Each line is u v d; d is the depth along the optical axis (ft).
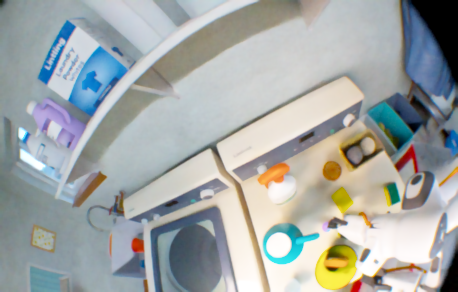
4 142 1.097
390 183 0.911
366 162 1.117
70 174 1.766
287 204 1.725
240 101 1.939
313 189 1.597
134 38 0.806
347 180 1.351
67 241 3.746
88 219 2.786
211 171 1.987
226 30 1.149
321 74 1.599
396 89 1.506
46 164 1.314
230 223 2.054
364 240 0.576
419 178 0.235
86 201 3.368
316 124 1.447
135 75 0.723
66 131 1.134
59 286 2.415
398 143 1.715
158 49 0.634
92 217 4.319
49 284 2.113
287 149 1.726
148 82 1.128
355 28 0.797
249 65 1.517
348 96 1.221
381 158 1.086
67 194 3.312
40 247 2.581
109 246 3.704
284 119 1.640
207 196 2.158
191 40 1.205
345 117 1.363
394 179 0.877
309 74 1.616
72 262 3.473
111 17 0.595
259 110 2.104
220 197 2.337
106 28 0.852
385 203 0.897
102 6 0.479
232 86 1.737
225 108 2.003
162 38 0.850
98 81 0.920
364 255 0.478
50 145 1.311
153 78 1.259
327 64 1.445
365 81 1.575
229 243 1.923
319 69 1.532
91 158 2.220
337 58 1.328
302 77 1.663
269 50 1.355
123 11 0.574
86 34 0.576
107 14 0.561
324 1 0.485
